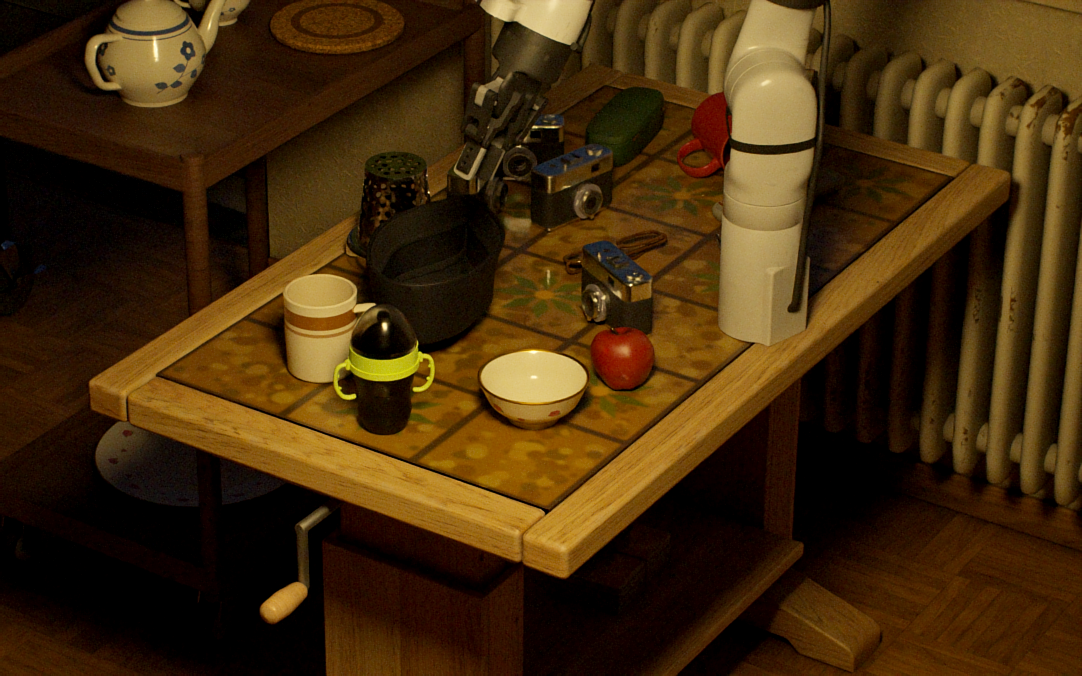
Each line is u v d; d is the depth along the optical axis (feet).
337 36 13.010
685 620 12.208
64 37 12.991
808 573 13.588
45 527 13.187
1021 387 13.215
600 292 11.045
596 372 10.833
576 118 12.769
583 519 9.952
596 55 13.585
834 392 13.606
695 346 11.009
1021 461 13.187
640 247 11.611
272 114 12.386
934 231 11.843
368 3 13.343
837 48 13.007
